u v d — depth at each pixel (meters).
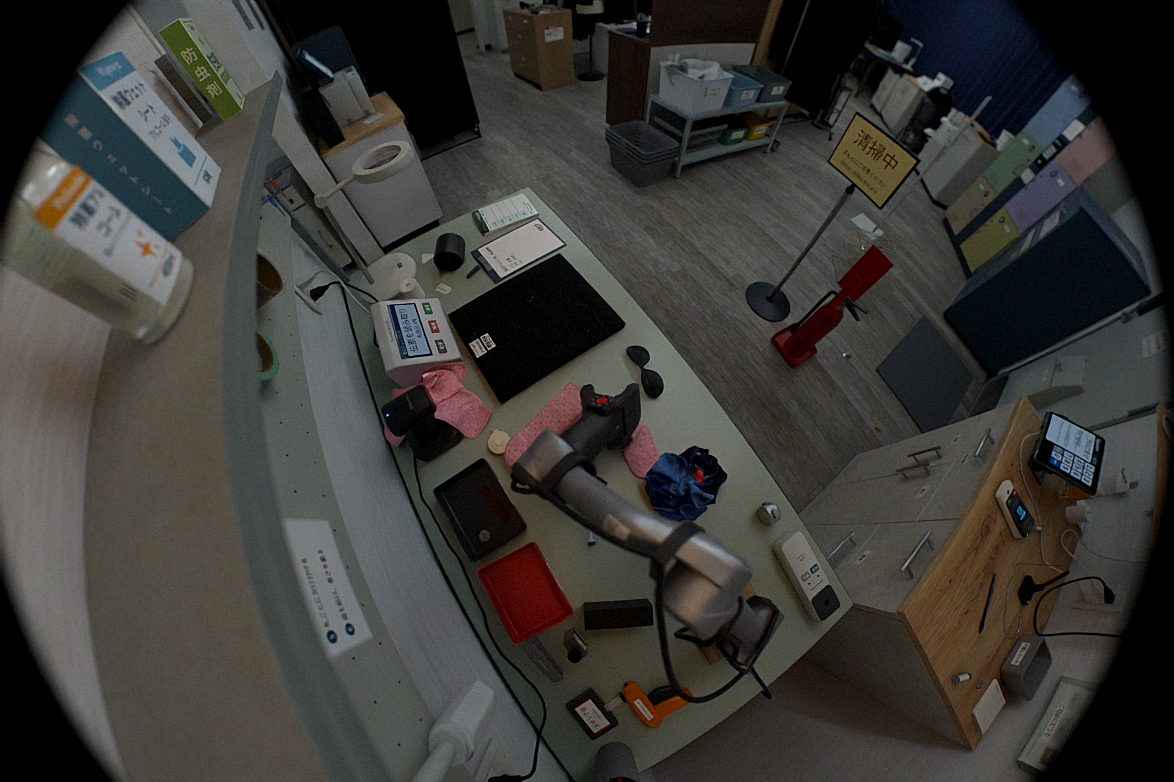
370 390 0.781
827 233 2.040
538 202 0.983
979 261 1.734
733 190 2.198
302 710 0.072
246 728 0.072
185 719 0.069
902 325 1.738
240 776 0.063
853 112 3.031
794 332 1.595
